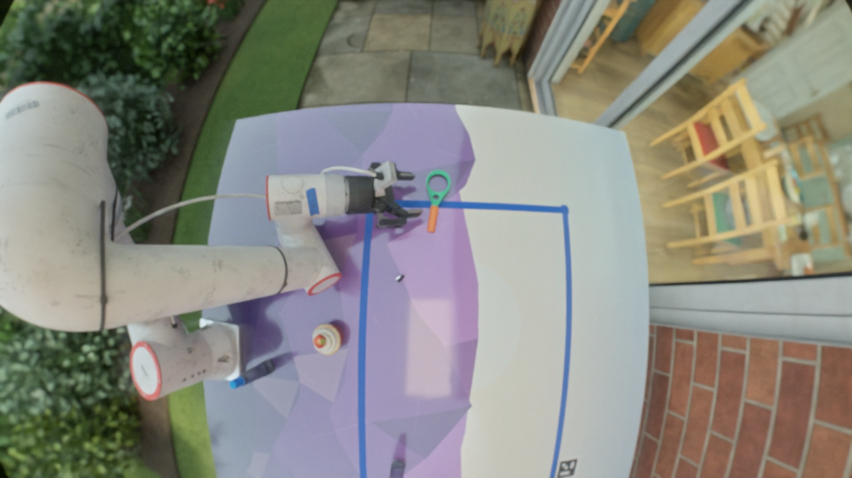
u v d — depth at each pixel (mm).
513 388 493
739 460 221
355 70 1664
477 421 480
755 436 209
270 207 338
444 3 1830
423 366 501
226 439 450
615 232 554
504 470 458
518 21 1262
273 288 310
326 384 489
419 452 466
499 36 1418
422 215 553
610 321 518
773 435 174
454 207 557
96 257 97
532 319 519
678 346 484
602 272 537
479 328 515
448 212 555
